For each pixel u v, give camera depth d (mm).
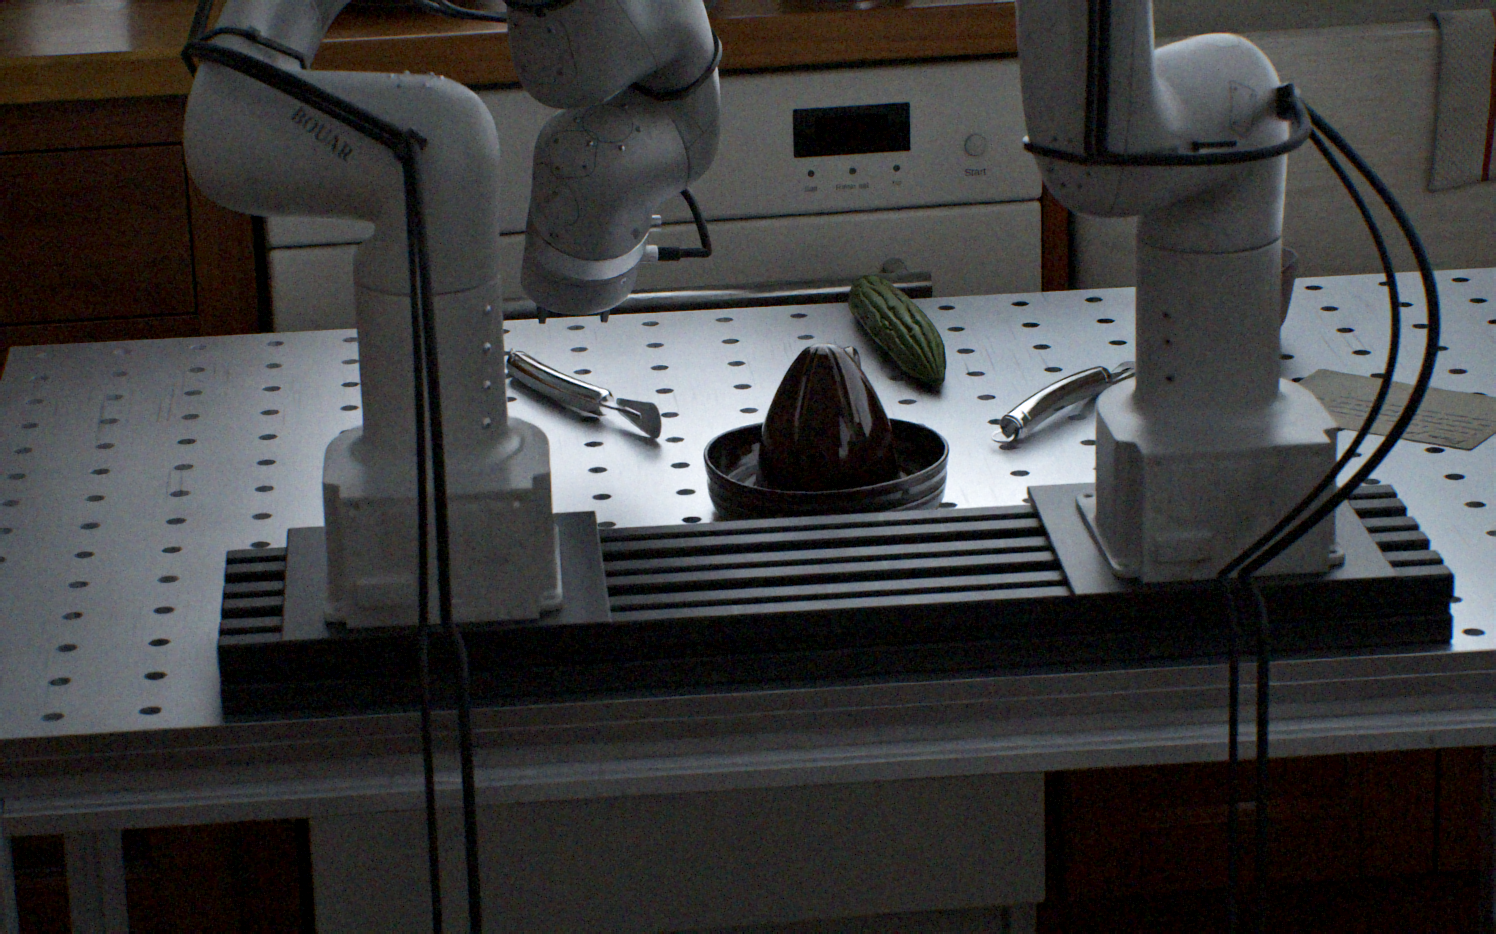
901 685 2253
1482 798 3077
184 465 2635
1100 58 2111
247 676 2241
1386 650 2278
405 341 2217
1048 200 3195
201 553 2479
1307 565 2262
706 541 2355
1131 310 2881
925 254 3175
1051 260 3212
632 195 2530
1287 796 3379
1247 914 3463
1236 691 2209
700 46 2520
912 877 3350
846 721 2259
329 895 3290
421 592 2176
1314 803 3379
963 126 3141
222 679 2241
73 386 2791
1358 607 2282
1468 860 3408
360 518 2207
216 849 3267
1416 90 3159
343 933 3303
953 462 2592
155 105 3064
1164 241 2245
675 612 2252
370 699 2244
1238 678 2268
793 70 3117
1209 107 2184
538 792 2269
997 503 2518
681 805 3303
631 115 2533
